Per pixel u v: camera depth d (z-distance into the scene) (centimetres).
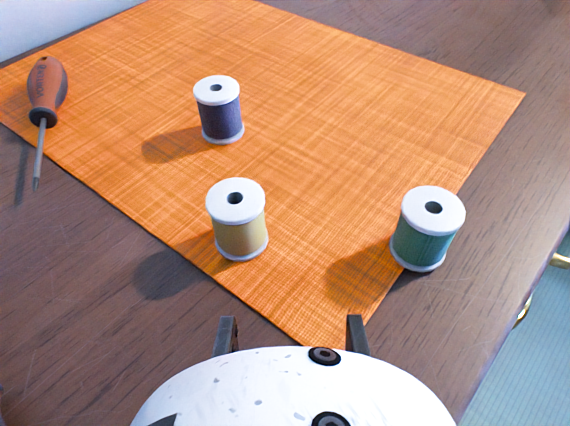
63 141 29.7
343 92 32.8
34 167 26.2
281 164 27.8
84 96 33.2
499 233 24.0
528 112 31.0
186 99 32.6
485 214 24.9
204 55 36.8
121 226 24.9
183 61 36.2
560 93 32.4
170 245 23.7
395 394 7.9
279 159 28.1
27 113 31.9
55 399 18.7
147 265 23.1
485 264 22.7
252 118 31.0
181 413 7.6
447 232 19.4
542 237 23.7
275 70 35.0
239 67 35.4
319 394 7.4
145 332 20.6
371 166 27.5
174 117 31.2
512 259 22.8
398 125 30.1
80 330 20.7
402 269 22.4
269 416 7.0
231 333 11.2
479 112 30.8
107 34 39.5
